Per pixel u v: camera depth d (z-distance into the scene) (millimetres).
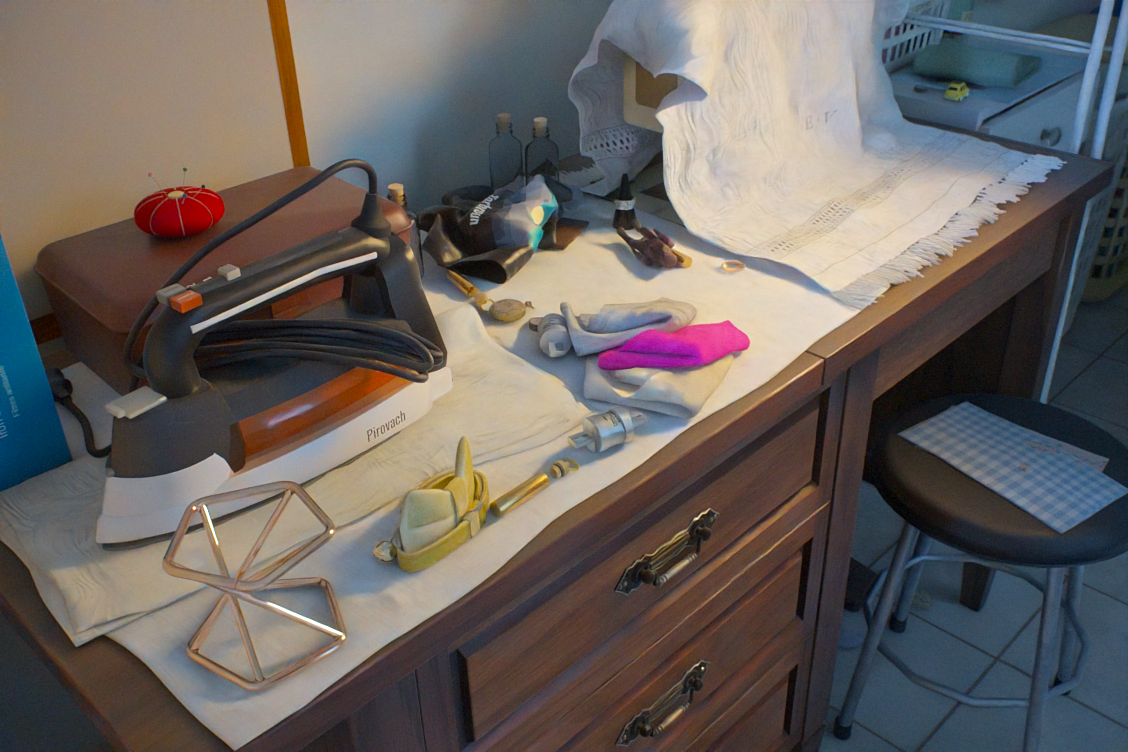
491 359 982
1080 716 1570
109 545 774
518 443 873
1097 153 1478
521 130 1506
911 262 1124
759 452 1002
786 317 1043
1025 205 1262
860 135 1361
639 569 916
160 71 1076
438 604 721
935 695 1610
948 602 1775
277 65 1184
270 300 801
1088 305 2621
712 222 1208
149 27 1053
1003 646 1689
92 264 935
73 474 853
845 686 1630
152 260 939
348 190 1065
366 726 730
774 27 1241
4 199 1013
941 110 1683
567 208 1260
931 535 1275
